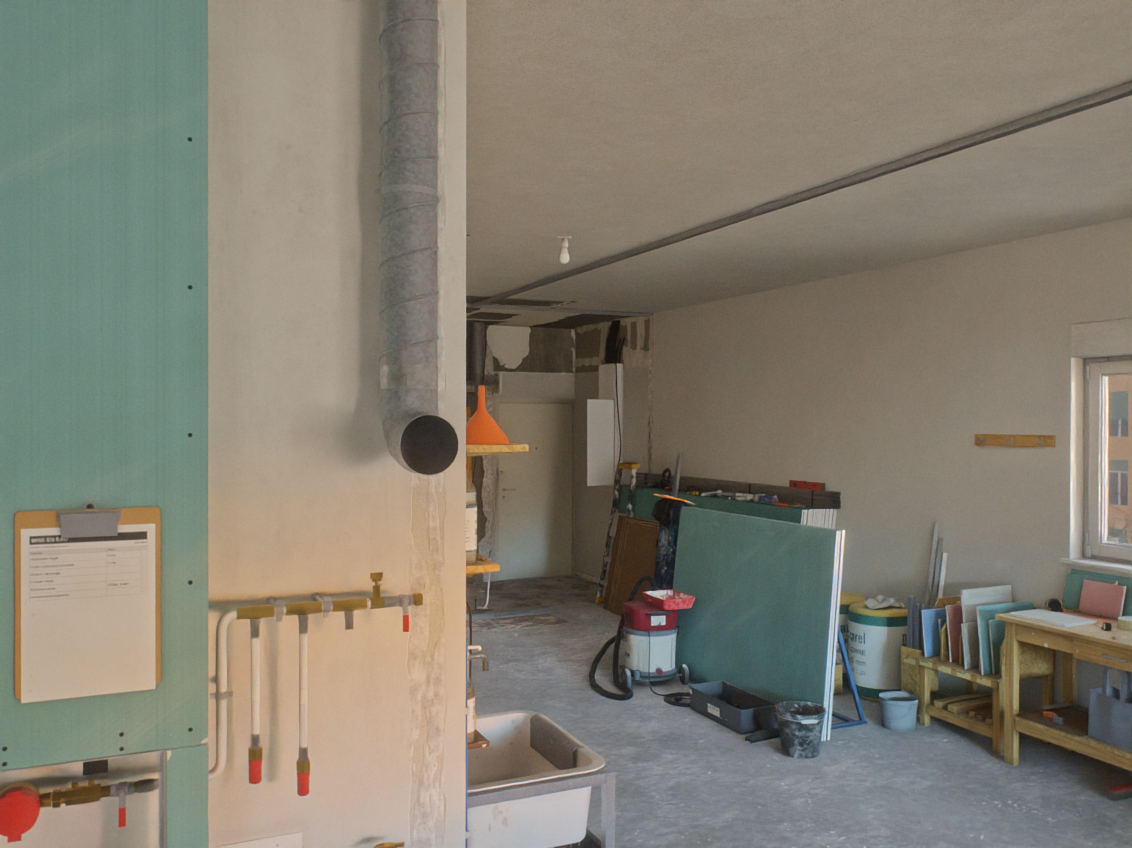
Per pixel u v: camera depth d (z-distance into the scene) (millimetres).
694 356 8983
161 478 1725
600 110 3336
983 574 5948
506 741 3136
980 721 5447
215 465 2023
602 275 7140
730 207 4852
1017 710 5129
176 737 1739
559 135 3629
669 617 6601
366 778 2162
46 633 1645
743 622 6220
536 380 11175
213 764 2025
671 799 4659
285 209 2080
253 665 1932
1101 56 2834
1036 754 5295
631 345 10111
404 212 2047
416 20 2050
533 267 6771
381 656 2175
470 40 2722
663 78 3022
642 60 2871
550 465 11258
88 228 1673
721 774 4988
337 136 2126
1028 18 2567
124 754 1708
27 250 1634
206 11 1752
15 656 1626
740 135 3626
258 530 2060
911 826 4353
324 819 2123
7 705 1626
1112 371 5254
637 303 8849
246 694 2052
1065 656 5347
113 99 1689
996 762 5170
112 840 1944
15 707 1631
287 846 2086
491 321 10514
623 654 7540
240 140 2040
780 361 7798
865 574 6901
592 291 8029
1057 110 3282
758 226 5326
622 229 5416
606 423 10156
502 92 3154
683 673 6655
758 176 4235
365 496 2157
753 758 5225
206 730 1760
